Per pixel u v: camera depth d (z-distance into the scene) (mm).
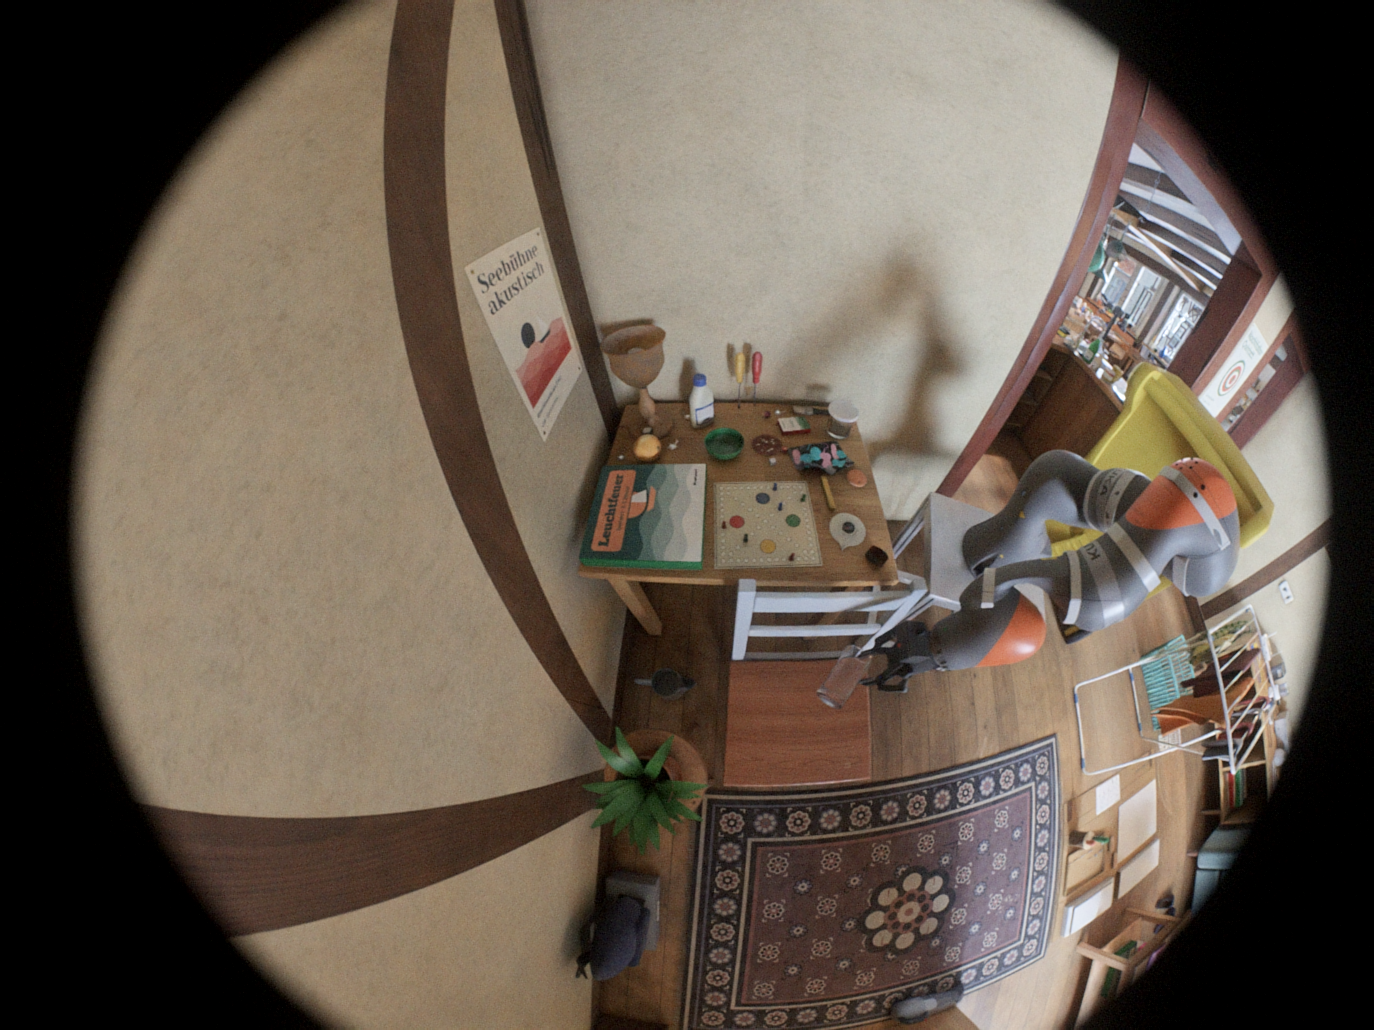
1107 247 730
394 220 216
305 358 173
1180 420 419
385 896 150
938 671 1249
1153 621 1039
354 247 182
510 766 522
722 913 771
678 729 1236
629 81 341
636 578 820
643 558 779
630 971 596
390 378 297
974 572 801
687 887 851
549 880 529
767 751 811
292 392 168
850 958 567
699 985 553
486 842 381
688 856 932
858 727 818
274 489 162
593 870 784
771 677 929
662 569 818
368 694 258
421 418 364
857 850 872
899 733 1131
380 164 152
